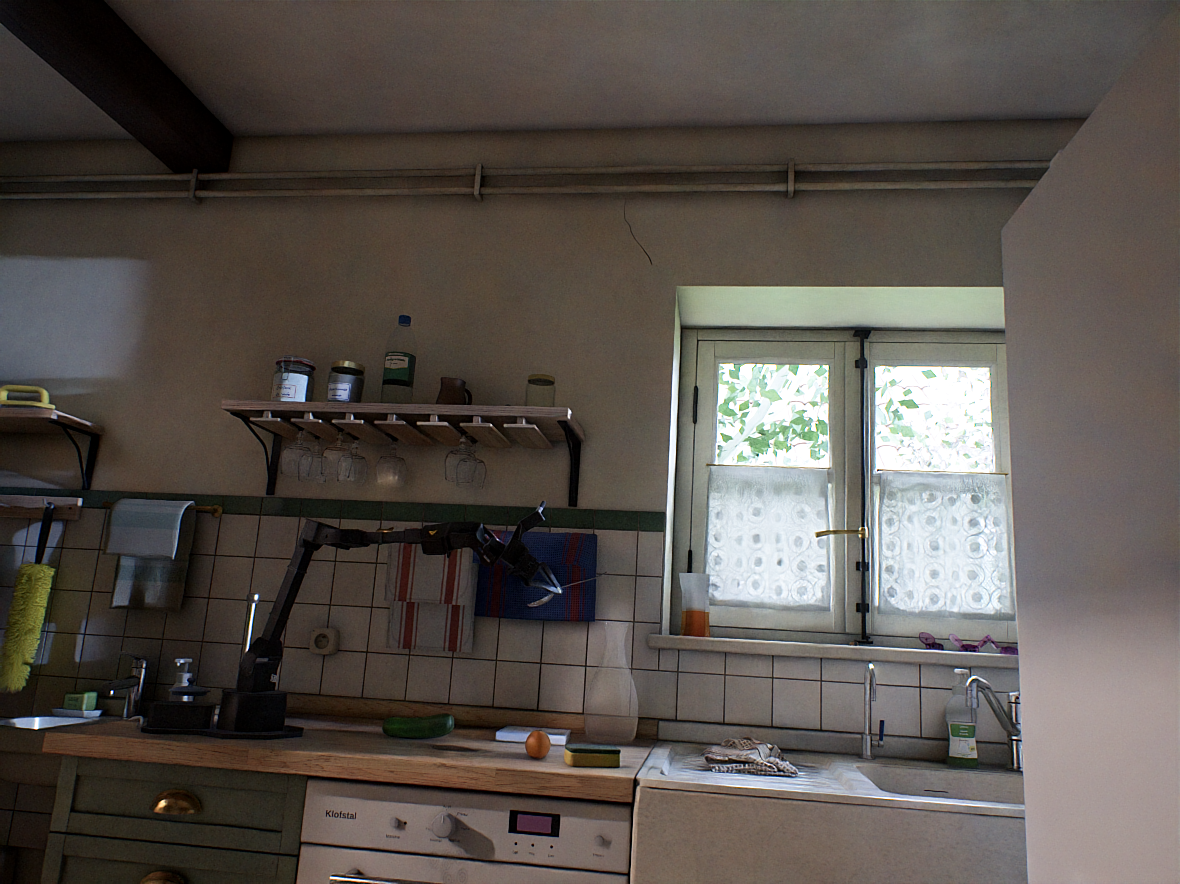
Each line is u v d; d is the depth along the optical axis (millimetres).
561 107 2395
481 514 2279
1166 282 934
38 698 2327
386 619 2252
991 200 2292
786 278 2319
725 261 2351
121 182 2654
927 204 2313
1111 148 1070
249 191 2543
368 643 2247
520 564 1745
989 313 2415
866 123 2384
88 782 1682
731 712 2096
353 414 2131
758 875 1453
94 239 2623
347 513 2327
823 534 2423
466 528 1793
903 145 2356
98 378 2520
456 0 2009
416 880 1548
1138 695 961
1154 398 949
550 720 2137
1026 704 1272
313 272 2504
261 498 2367
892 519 2432
